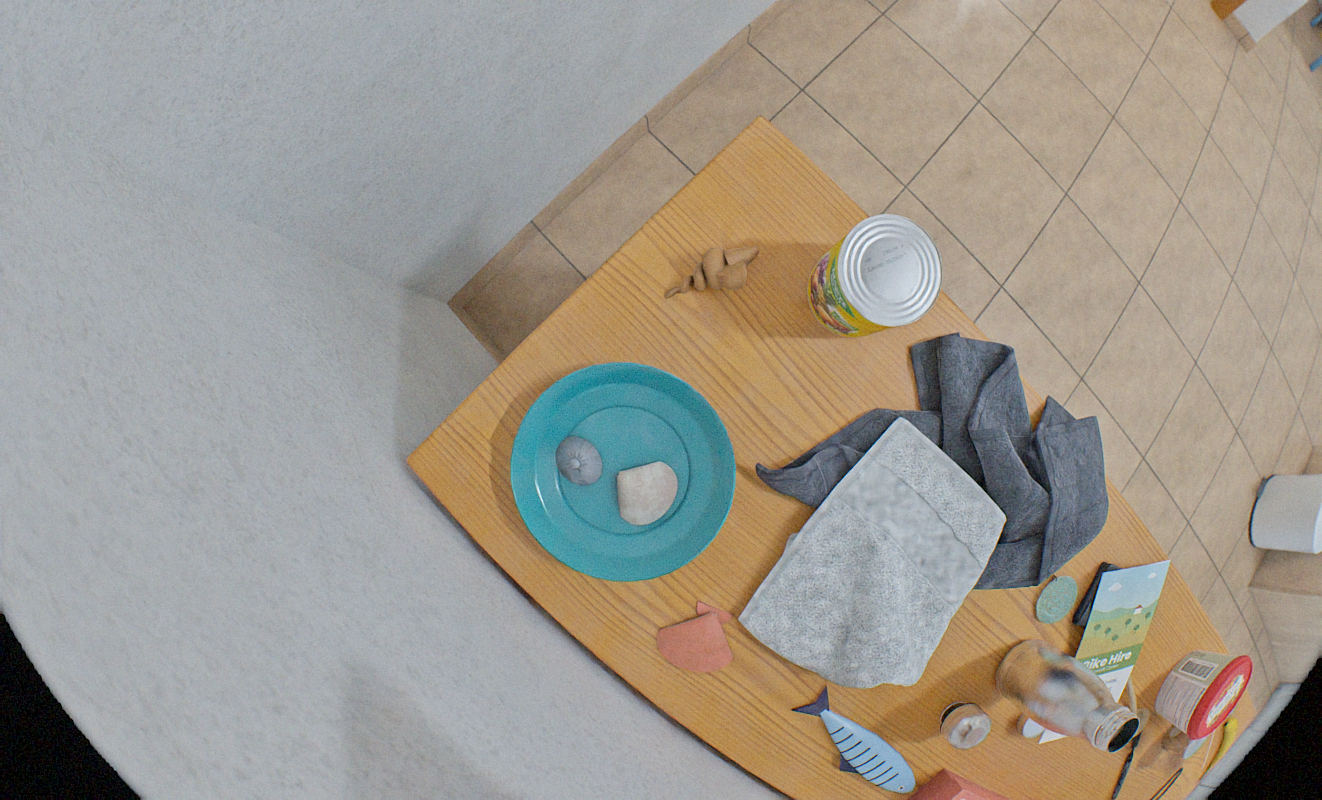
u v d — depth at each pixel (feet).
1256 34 4.771
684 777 1.245
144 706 0.342
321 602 0.882
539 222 4.427
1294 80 5.052
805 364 1.650
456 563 1.460
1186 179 4.709
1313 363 4.290
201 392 1.034
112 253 0.997
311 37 1.650
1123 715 0.869
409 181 2.750
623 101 4.029
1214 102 4.901
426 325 3.283
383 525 1.313
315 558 0.978
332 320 2.086
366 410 1.767
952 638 1.479
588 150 4.212
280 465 1.124
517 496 1.491
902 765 1.345
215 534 0.769
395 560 1.228
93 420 0.650
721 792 1.274
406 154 2.572
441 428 1.612
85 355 0.723
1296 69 5.096
